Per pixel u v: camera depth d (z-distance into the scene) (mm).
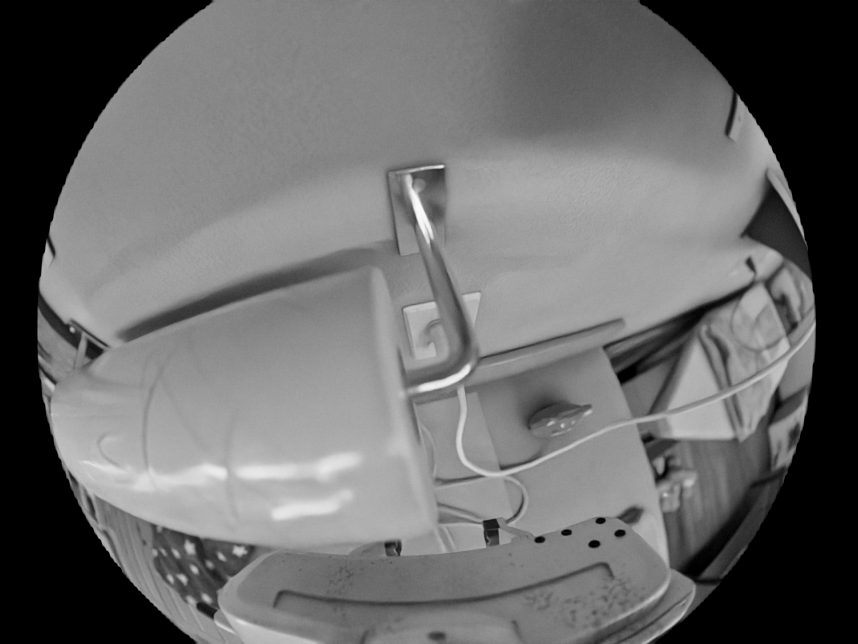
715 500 793
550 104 91
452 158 114
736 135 71
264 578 73
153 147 57
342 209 126
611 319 386
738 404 323
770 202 128
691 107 74
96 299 98
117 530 213
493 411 419
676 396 395
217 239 115
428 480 87
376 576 87
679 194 149
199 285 136
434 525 62
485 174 125
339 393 52
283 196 109
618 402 406
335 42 56
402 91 81
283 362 54
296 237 133
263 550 297
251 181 96
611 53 61
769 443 788
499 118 97
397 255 166
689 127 89
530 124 101
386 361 55
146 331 150
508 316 281
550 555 84
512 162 120
